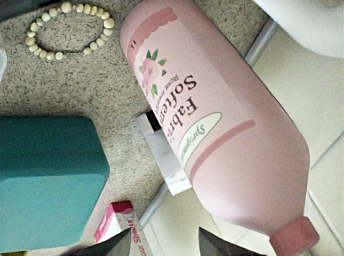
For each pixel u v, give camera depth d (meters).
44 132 0.344
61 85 0.345
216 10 0.350
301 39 0.162
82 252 0.208
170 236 0.568
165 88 0.256
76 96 0.364
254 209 0.208
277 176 0.204
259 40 0.397
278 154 0.205
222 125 0.219
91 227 0.592
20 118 0.342
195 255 0.513
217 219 0.474
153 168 0.525
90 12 0.292
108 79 0.364
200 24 0.278
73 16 0.293
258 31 0.396
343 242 0.313
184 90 0.244
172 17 0.281
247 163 0.205
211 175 0.216
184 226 0.536
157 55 0.269
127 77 0.373
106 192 0.525
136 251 0.506
